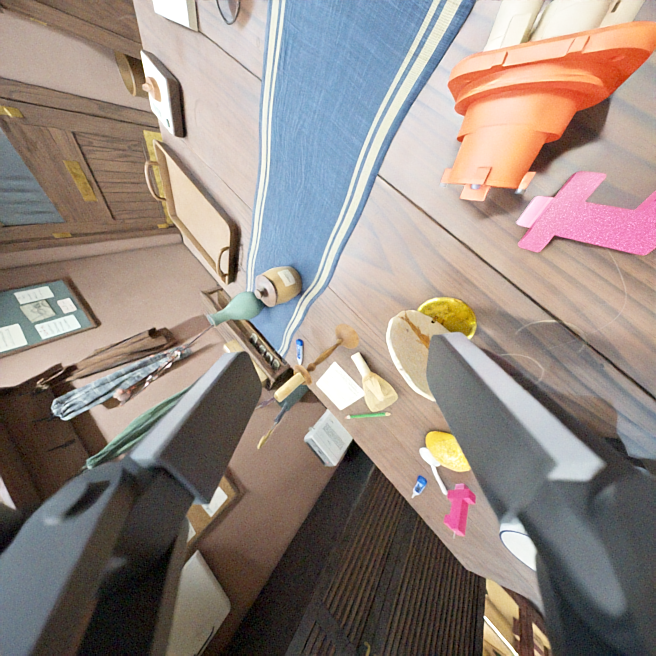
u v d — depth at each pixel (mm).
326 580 967
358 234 278
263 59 251
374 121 208
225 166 392
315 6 196
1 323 1431
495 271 202
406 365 175
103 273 1922
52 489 1126
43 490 1113
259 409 1808
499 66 100
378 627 949
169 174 547
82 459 1228
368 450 556
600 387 191
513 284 199
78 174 1534
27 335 1451
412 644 966
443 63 162
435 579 1151
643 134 125
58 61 1175
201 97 349
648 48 81
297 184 304
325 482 1698
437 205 207
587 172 137
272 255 426
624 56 86
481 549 432
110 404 1432
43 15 814
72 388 1400
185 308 2057
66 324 1576
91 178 1599
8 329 1427
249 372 69
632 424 189
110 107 1408
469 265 213
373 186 238
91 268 1903
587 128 136
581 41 84
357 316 351
